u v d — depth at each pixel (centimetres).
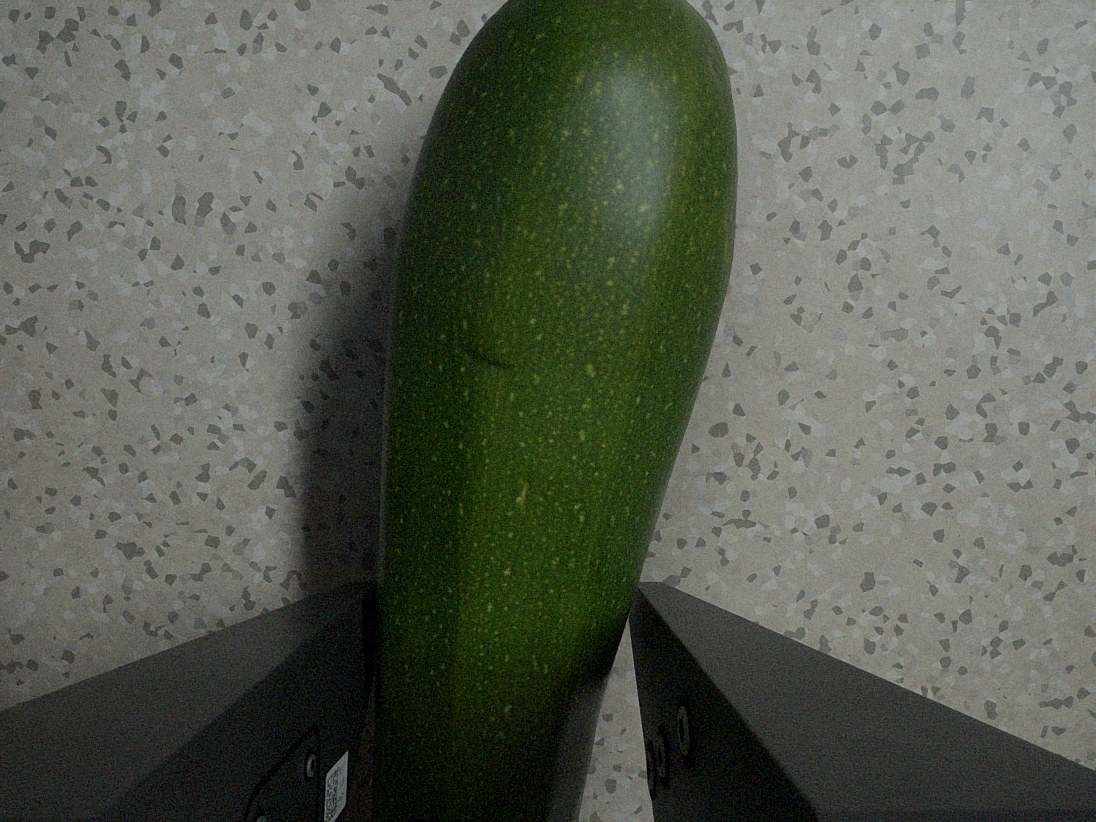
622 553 11.1
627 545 11.2
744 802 6.6
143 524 15.4
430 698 11.4
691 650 9.0
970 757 5.9
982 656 15.6
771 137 14.3
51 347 15.0
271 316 14.8
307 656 9.4
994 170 14.3
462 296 9.7
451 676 11.1
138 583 15.6
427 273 10.1
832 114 14.2
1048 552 15.3
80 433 15.2
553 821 12.5
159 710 6.9
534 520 10.3
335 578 15.5
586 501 10.3
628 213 9.4
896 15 14.0
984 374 14.8
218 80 14.3
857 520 15.2
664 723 10.6
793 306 14.7
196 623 15.7
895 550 15.3
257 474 15.2
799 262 14.6
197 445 15.2
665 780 10.3
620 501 10.7
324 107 14.3
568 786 12.6
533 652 11.0
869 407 14.9
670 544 15.3
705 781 8.1
